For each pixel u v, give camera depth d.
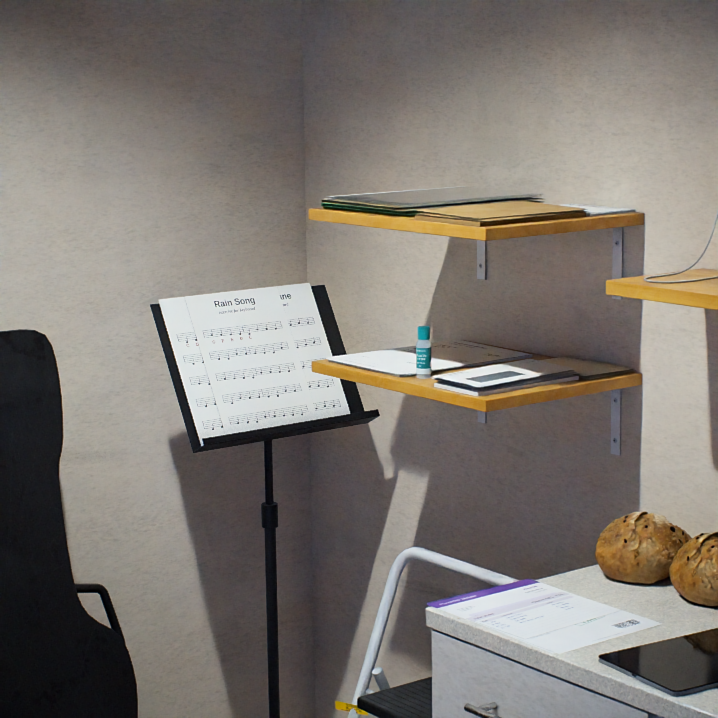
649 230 3.031
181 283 3.647
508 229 2.855
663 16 2.951
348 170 3.673
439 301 3.491
